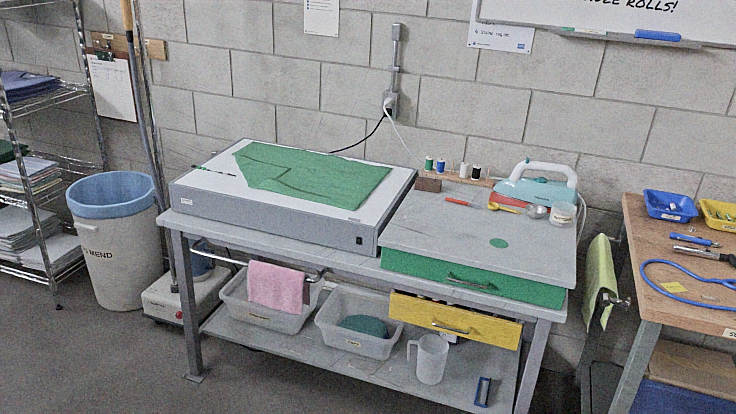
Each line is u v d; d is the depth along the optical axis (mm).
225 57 2232
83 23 2391
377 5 1941
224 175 1944
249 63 2208
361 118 2155
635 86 1781
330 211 1747
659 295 1362
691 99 1744
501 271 1518
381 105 2099
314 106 2195
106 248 2377
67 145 2744
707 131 1768
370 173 2017
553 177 2000
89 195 2524
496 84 1927
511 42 1844
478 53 1900
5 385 2142
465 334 1667
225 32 2184
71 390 2137
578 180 1799
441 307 1654
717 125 1751
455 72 1952
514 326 1597
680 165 1839
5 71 2618
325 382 2242
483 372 2052
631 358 1424
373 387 2231
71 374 2209
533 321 1599
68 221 2991
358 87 2098
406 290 1701
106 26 2358
